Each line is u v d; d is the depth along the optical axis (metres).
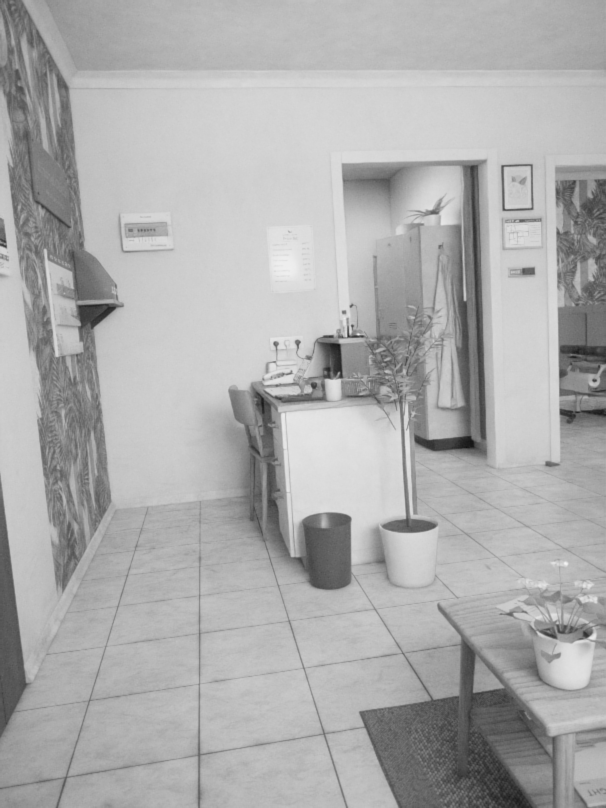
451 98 4.043
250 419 3.095
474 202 4.340
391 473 2.767
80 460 3.118
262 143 3.881
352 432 2.719
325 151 3.948
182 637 2.221
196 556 3.023
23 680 1.944
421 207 5.955
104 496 3.716
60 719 1.784
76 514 2.928
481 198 4.240
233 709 1.777
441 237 4.895
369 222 6.854
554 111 4.165
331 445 2.710
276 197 3.928
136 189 3.789
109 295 3.394
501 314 4.240
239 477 4.075
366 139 3.982
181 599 2.542
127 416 3.919
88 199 3.750
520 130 4.140
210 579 2.729
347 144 3.966
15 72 2.496
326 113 3.925
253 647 2.118
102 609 2.496
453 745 1.560
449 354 4.840
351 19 3.211
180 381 3.950
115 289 3.549
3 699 1.749
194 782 1.498
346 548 2.541
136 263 3.833
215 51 3.473
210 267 3.907
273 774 1.507
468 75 4.005
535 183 4.195
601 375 7.501
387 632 2.160
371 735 1.617
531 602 1.129
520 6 3.191
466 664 1.402
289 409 2.653
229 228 3.901
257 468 4.088
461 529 3.159
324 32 3.334
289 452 2.682
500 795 1.388
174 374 3.939
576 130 4.203
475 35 3.487
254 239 3.933
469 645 1.262
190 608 2.452
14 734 1.729
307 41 3.425
